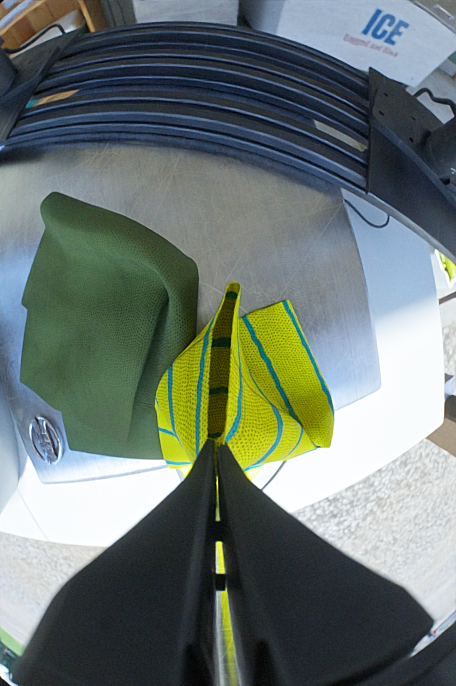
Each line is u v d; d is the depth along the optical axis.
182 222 0.186
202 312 0.195
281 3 0.446
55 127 0.143
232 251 0.193
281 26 0.581
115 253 0.154
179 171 0.181
